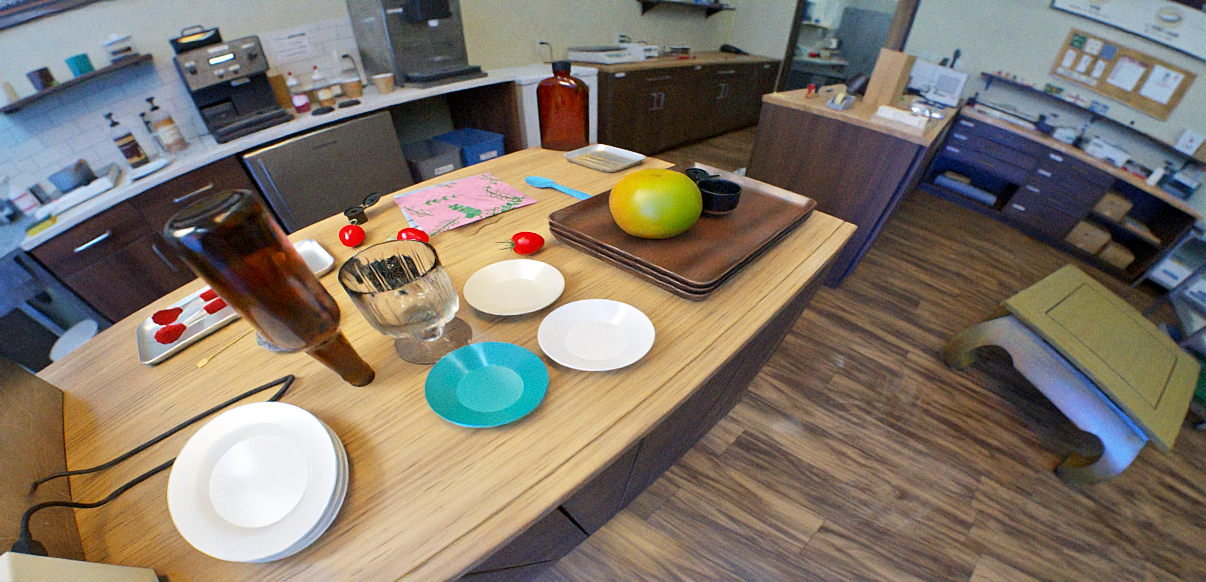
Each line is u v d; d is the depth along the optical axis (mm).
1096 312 1039
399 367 351
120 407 278
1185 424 1038
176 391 305
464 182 633
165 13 727
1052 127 2011
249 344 360
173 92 957
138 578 144
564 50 2175
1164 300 1165
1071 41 1486
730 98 2918
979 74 2126
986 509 928
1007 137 1971
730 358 390
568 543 638
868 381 1344
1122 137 1675
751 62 2749
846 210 1430
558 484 275
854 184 1334
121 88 794
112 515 193
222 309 396
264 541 191
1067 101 1723
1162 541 672
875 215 1363
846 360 1420
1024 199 2156
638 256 447
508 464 285
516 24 1825
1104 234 1912
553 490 271
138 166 904
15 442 168
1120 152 1625
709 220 512
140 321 375
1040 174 1968
